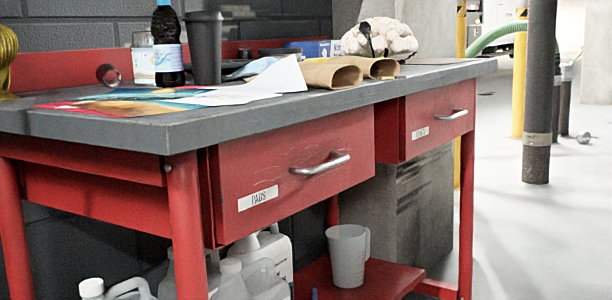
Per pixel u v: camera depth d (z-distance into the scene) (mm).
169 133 650
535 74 3297
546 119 3336
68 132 762
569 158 4092
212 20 1077
